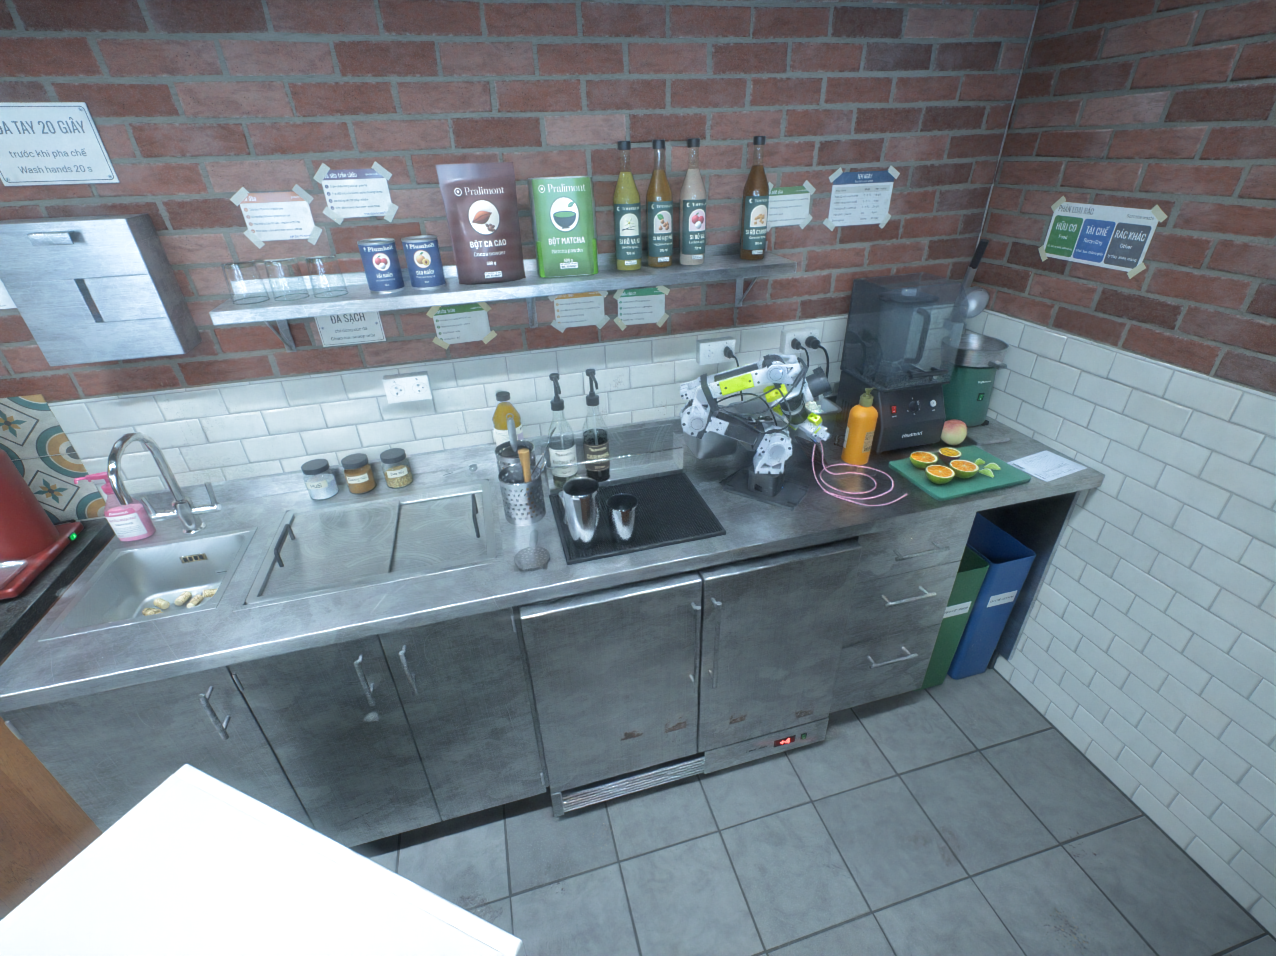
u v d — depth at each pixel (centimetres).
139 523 152.3
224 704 128.0
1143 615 164.7
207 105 129.3
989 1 162.4
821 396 154.9
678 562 140.5
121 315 133.7
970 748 193.4
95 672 115.1
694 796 181.8
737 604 150.6
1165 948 145.8
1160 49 140.3
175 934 88.1
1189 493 148.8
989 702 208.6
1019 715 203.7
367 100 136.2
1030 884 158.4
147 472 162.0
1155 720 166.3
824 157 170.5
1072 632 186.9
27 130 123.5
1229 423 138.5
